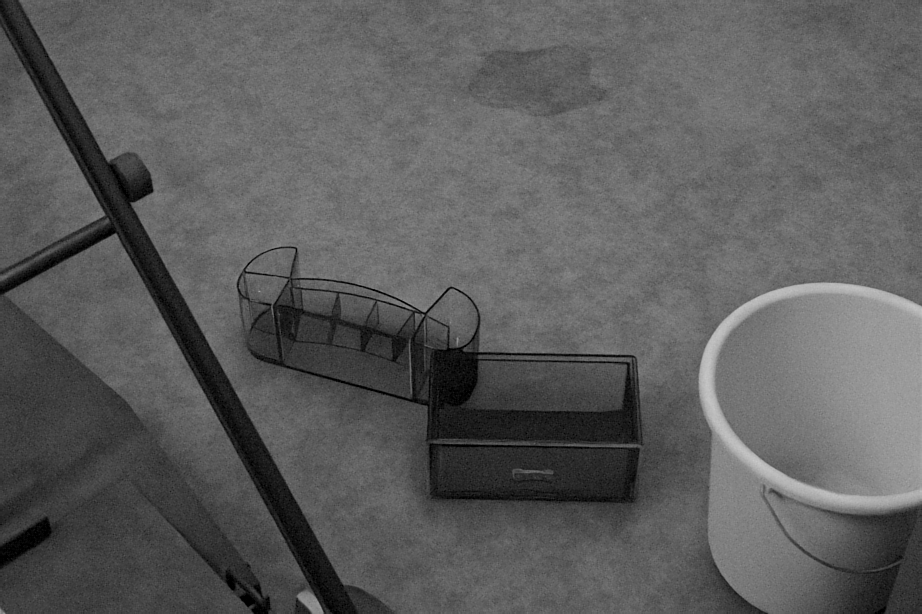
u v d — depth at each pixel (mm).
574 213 2279
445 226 2260
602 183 2320
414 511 1936
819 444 1948
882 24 2569
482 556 1894
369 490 1957
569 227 2260
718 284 2188
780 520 1690
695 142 2380
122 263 2209
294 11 2585
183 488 1605
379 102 2437
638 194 2305
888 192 2311
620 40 2539
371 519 1928
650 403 2049
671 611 1845
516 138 2384
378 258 2218
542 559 1891
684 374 2082
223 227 2257
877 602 1806
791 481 1620
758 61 2506
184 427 2020
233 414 1506
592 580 1873
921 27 2565
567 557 1894
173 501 1596
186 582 1515
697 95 2451
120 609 1495
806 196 2304
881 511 1606
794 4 2603
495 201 2294
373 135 2387
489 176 2329
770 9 2594
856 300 1801
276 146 2370
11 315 1729
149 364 2088
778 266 2211
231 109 2424
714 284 2188
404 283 2187
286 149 2365
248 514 1932
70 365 1680
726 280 2193
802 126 2405
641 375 2080
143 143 2373
